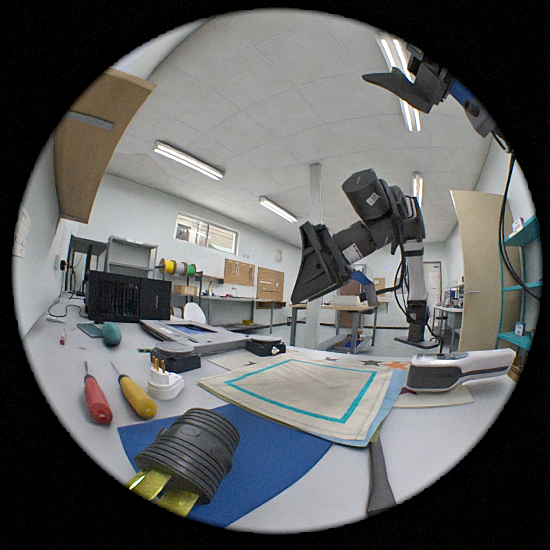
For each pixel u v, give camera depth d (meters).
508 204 0.930
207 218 4.301
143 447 0.094
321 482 0.087
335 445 0.142
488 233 1.158
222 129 1.863
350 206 3.778
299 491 0.078
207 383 0.286
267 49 0.783
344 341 3.367
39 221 0.208
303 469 0.107
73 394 0.106
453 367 0.185
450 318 2.402
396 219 0.265
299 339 4.496
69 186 0.302
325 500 0.063
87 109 0.110
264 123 1.791
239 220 5.032
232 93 1.313
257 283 5.667
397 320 5.569
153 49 0.263
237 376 0.333
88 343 0.287
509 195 0.867
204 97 1.314
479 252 1.232
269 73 1.074
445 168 1.818
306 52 0.797
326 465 0.111
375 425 0.156
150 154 2.112
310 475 0.098
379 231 0.286
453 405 0.144
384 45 0.471
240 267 5.133
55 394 0.077
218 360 0.414
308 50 0.771
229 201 3.920
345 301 2.352
